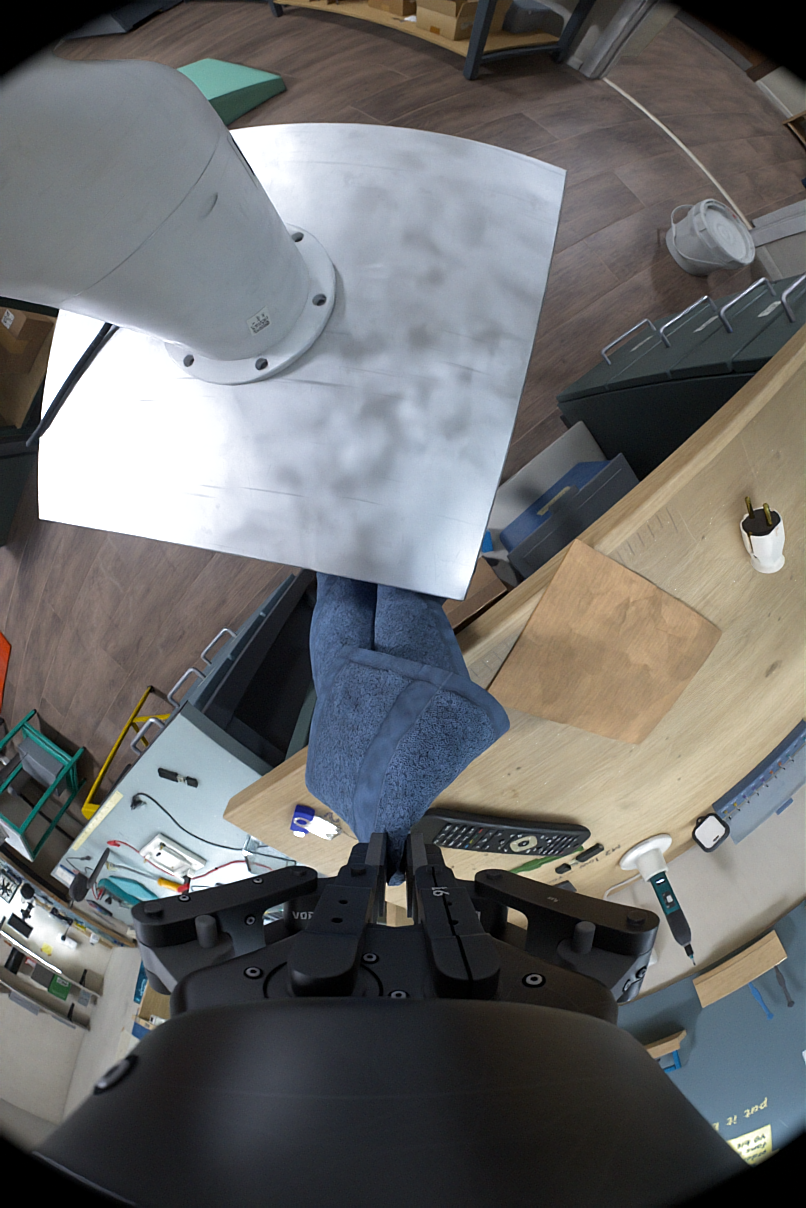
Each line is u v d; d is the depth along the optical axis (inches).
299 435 8.90
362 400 8.58
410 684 7.63
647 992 10.88
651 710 10.55
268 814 13.08
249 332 6.27
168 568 45.75
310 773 8.28
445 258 6.94
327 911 2.67
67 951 45.18
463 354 8.08
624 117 14.98
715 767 12.91
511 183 5.69
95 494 9.23
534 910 2.94
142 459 8.92
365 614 11.24
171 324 4.52
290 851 14.25
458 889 3.16
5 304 14.65
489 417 8.73
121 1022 29.51
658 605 9.41
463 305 7.52
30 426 32.47
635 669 10.21
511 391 8.44
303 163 5.36
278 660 29.39
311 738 8.61
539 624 9.65
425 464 9.25
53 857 62.93
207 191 2.27
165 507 9.53
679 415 18.50
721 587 9.26
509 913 17.80
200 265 3.41
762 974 6.42
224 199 2.61
